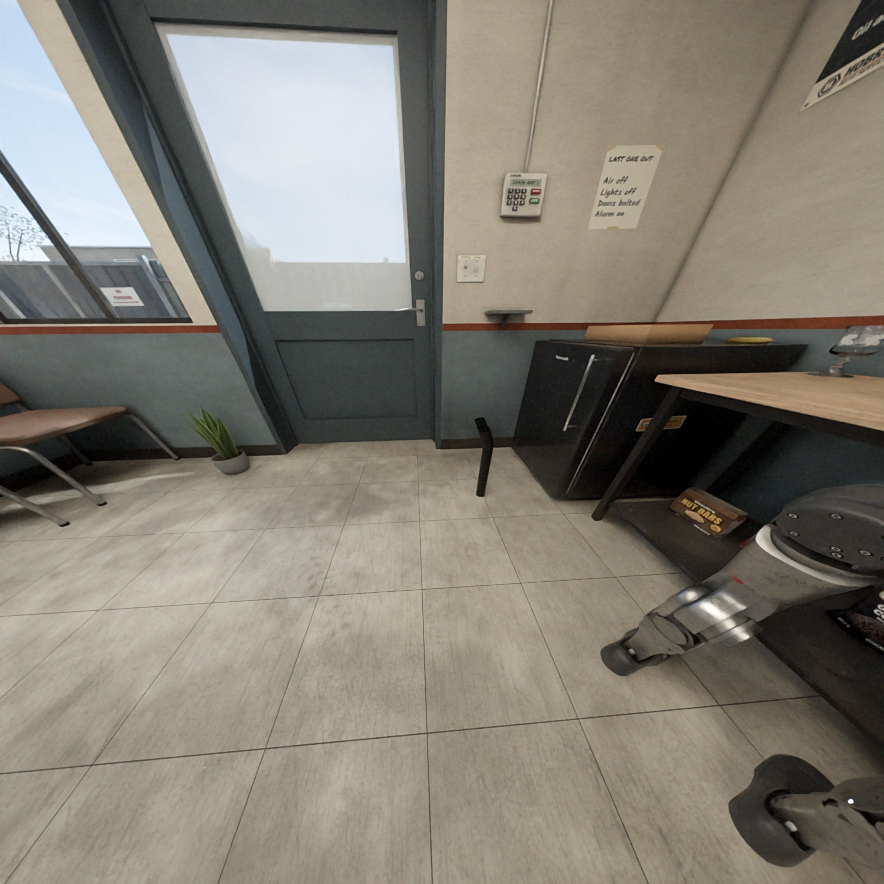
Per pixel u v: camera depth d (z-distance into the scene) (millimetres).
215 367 1208
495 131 808
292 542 913
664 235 1002
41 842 380
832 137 679
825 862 361
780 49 745
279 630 646
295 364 1384
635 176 892
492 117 790
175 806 408
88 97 721
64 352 1127
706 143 854
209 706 516
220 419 1381
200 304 1047
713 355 719
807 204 727
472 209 919
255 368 1297
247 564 829
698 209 959
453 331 1175
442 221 936
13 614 688
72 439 1400
